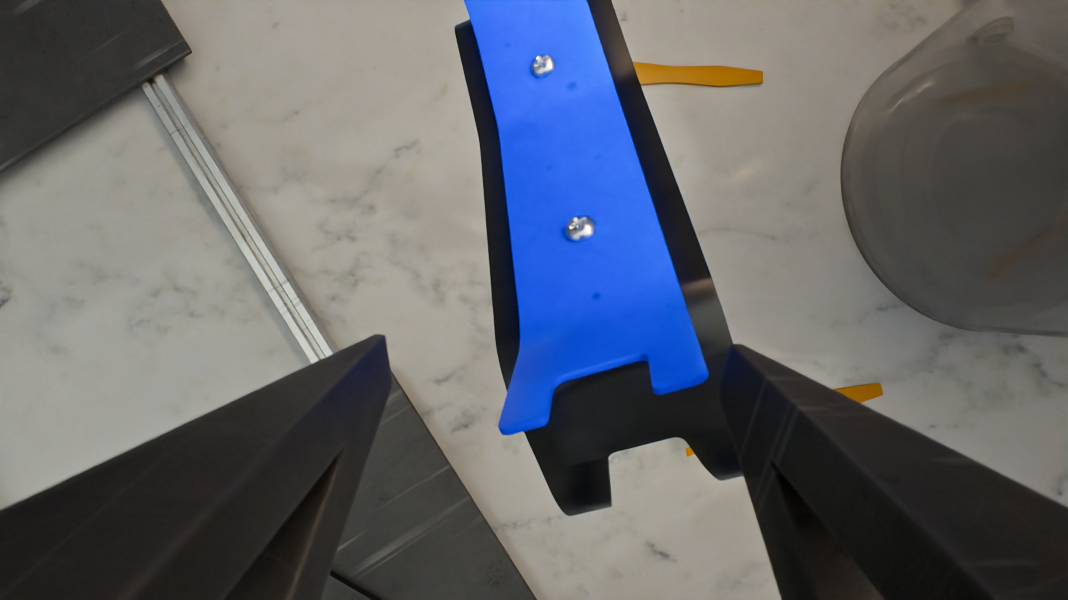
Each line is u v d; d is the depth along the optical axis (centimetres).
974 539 5.1
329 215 52.3
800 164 53.4
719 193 53.1
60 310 51.5
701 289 13.4
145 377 51.4
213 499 5.5
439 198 52.5
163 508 5.3
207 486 5.7
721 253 52.9
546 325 14.0
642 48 53.5
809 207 53.2
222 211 50.1
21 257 51.6
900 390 52.8
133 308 51.6
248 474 5.9
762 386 8.3
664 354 11.0
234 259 52.0
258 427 6.7
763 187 53.2
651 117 17.0
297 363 51.7
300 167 52.4
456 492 49.0
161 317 51.6
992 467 52.7
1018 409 53.0
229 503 5.6
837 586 7.1
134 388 51.3
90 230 51.8
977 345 53.1
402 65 52.9
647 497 52.0
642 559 51.7
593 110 17.8
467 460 51.7
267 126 52.5
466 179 52.7
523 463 51.8
